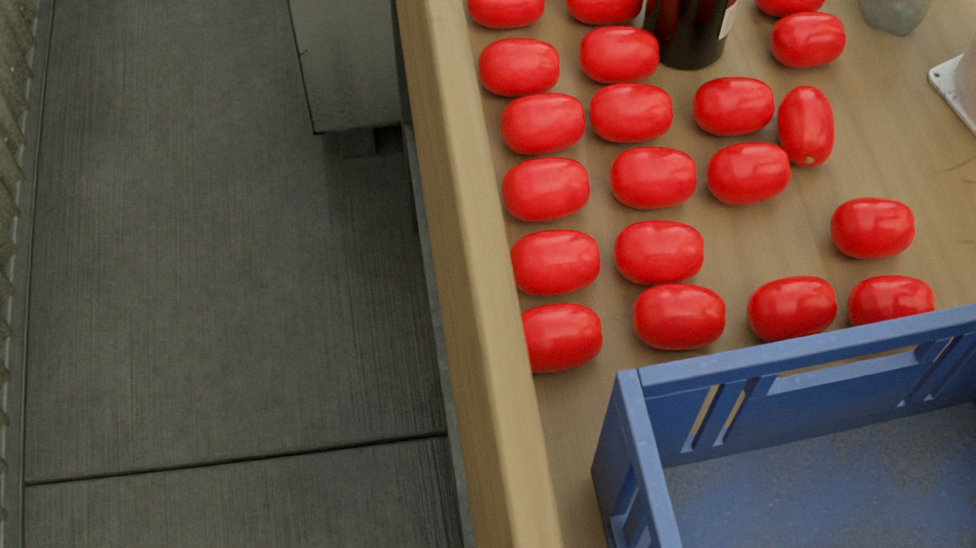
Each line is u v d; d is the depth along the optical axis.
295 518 1.617
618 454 0.638
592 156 0.885
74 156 1.935
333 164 1.922
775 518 0.727
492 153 0.886
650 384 0.606
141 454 1.663
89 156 1.935
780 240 0.847
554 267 0.786
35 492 1.630
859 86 0.922
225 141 1.948
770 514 0.728
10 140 1.834
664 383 0.607
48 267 1.824
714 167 0.835
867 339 0.618
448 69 0.495
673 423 0.668
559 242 0.790
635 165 0.824
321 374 1.731
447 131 0.479
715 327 0.772
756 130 0.878
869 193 0.869
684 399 0.636
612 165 0.841
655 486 0.577
